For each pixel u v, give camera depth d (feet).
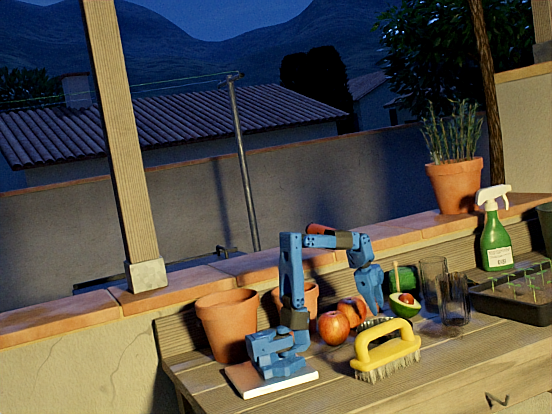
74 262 14.664
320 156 17.190
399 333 4.004
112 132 4.561
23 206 14.186
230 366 3.937
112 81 4.551
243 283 4.704
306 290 4.644
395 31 17.283
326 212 17.311
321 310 4.932
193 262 6.698
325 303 4.945
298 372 3.650
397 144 18.189
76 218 14.655
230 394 3.604
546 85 5.989
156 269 4.695
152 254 4.703
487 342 3.748
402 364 3.553
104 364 4.373
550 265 4.715
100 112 4.663
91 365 4.338
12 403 4.140
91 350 4.335
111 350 4.390
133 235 4.642
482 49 6.575
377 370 3.503
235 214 16.240
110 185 14.947
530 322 3.891
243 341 4.107
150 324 4.496
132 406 4.460
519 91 6.313
